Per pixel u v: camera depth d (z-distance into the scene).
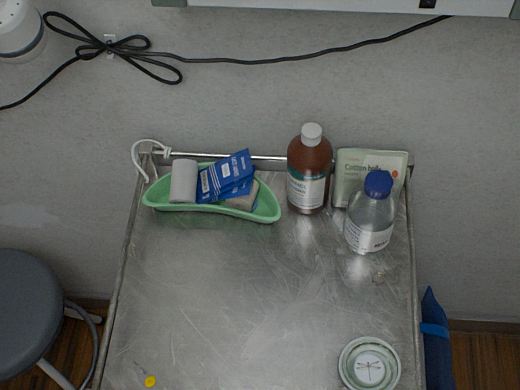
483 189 1.282
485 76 1.011
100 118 1.171
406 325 1.036
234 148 1.221
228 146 1.217
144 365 1.005
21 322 1.397
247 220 1.150
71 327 1.924
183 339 1.028
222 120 1.152
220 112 1.133
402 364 1.000
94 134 1.214
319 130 1.006
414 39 0.956
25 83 1.101
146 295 1.071
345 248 1.116
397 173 1.062
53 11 0.929
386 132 1.149
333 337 1.026
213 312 1.053
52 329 1.410
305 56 0.947
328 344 1.020
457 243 1.478
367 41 0.915
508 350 1.866
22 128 1.213
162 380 0.991
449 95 1.055
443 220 1.394
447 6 0.752
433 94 1.055
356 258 1.105
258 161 1.252
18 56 0.760
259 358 1.009
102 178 1.344
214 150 1.231
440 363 1.574
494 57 0.975
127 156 1.268
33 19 0.742
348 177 1.071
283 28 0.955
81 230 1.549
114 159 1.280
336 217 1.151
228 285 1.080
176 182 1.107
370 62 1.003
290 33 0.963
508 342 1.880
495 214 1.359
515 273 1.588
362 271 1.091
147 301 1.065
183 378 0.992
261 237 1.130
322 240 1.125
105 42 1.005
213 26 0.962
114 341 1.027
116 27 0.976
